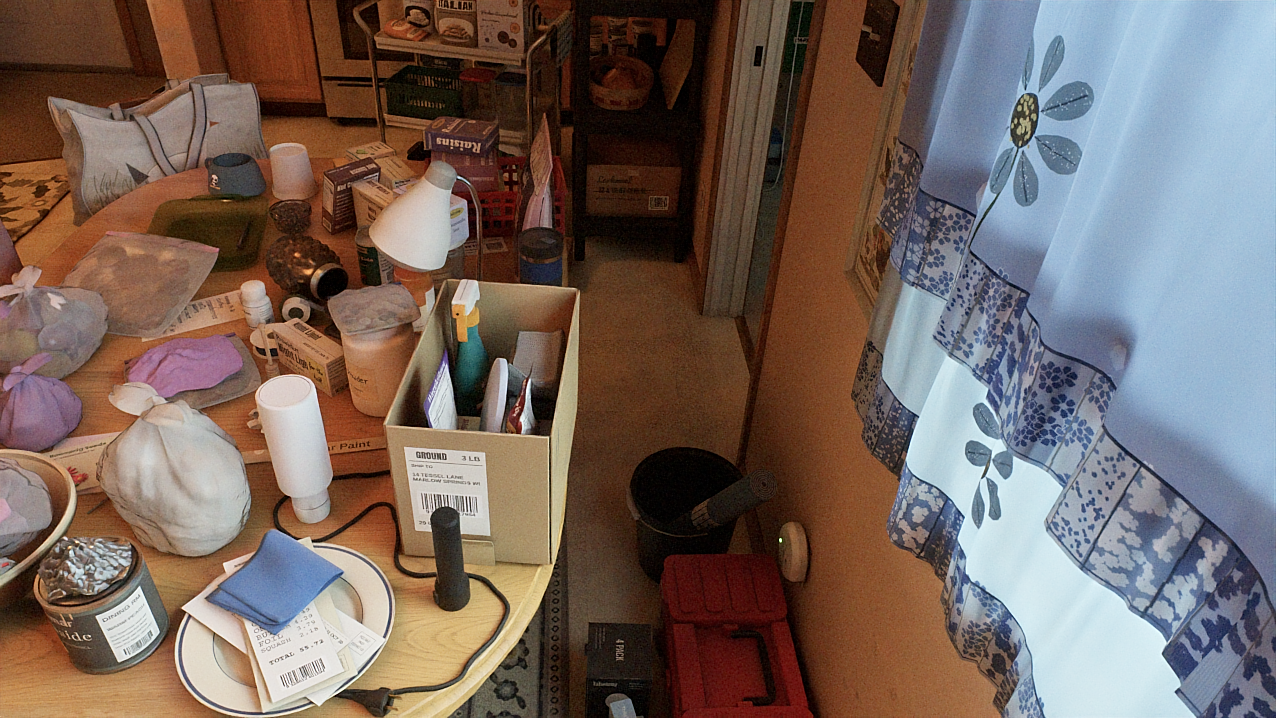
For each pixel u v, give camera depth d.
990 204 0.800
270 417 1.093
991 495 0.865
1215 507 0.549
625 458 2.495
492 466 1.077
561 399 1.127
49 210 3.466
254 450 1.342
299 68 4.177
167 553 1.172
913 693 1.236
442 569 1.081
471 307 1.253
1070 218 0.686
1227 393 0.534
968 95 0.855
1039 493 0.802
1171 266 0.589
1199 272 0.541
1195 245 0.556
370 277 1.697
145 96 2.340
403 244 1.404
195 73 3.887
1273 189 0.484
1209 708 0.553
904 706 1.268
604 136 3.463
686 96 3.293
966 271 0.837
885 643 1.344
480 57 2.996
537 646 1.966
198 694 0.987
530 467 1.075
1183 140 0.585
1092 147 0.654
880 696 1.363
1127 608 0.668
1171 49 0.562
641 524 2.055
